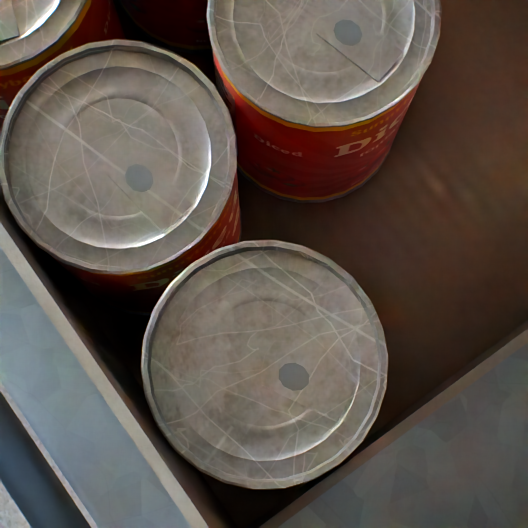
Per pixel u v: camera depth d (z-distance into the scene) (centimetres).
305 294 33.6
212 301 33.6
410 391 44.1
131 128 34.5
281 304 33.6
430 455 44.1
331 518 43.7
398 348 44.4
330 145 36.7
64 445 44.2
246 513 43.3
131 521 43.7
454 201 45.4
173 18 42.8
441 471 44.0
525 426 44.3
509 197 45.4
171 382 33.1
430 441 44.2
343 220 45.3
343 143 36.7
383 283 44.8
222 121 34.5
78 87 34.7
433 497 43.8
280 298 33.6
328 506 43.8
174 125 34.4
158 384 33.2
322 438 32.9
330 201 45.4
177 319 33.4
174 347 33.3
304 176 40.9
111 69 34.7
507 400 44.5
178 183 34.1
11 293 45.2
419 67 34.4
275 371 33.1
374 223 45.2
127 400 33.8
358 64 34.7
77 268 34.4
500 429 44.3
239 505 43.4
